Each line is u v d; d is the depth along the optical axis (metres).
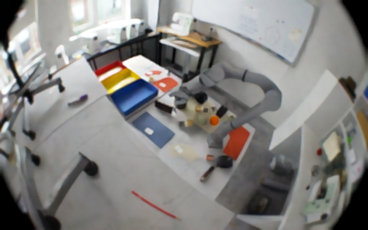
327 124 0.678
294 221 0.292
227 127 0.562
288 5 0.646
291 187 1.032
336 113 0.542
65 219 0.126
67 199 0.185
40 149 0.247
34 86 0.349
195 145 0.684
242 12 1.135
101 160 0.319
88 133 0.369
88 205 0.206
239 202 1.010
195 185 0.533
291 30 0.834
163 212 0.248
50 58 1.005
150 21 1.911
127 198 0.261
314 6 0.360
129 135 0.398
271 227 0.516
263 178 1.159
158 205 0.264
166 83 1.003
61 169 0.246
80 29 1.285
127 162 0.336
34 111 0.342
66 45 1.155
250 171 1.279
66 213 0.146
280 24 0.897
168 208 0.262
